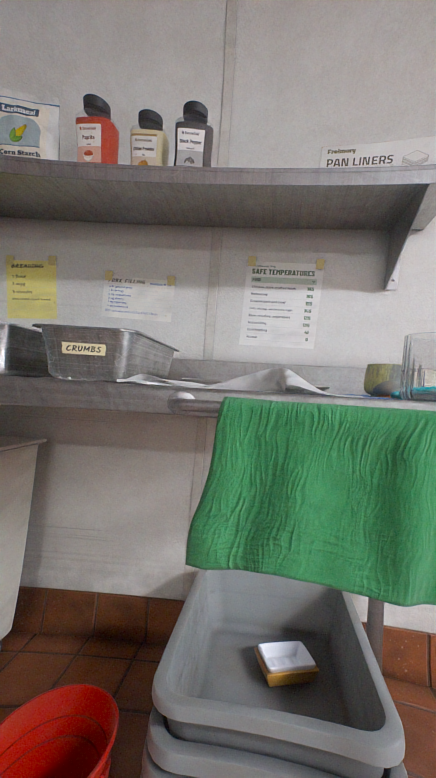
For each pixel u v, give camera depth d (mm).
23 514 1165
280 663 1034
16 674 1180
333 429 415
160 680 758
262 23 1219
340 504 424
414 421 411
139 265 1272
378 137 1198
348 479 423
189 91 1241
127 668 1197
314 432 416
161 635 1298
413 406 470
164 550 1296
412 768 1022
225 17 1227
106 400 503
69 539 1323
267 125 1224
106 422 1299
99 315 1289
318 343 1231
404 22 1189
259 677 1014
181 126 1021
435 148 950
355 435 416
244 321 1245
